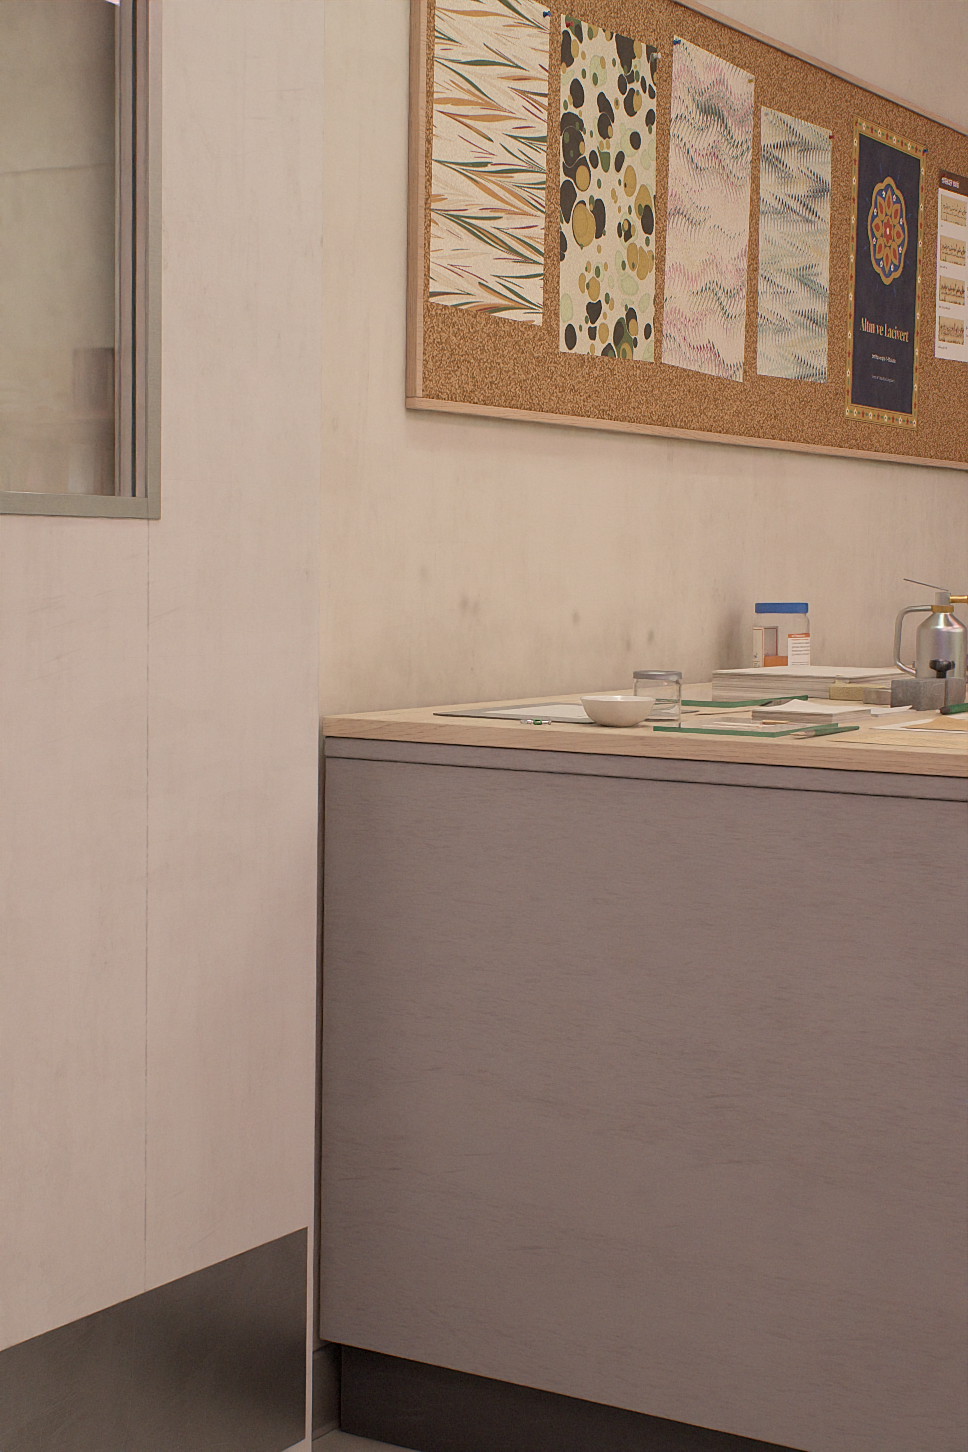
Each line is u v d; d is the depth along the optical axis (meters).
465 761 2.748
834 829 2.511
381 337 2.943
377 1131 2.848
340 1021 2.869
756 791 2.557
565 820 2.686
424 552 3.053
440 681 3.102
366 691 2.954
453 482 3.104
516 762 2.711
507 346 3.182
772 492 3.966
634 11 3.440
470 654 3.163
